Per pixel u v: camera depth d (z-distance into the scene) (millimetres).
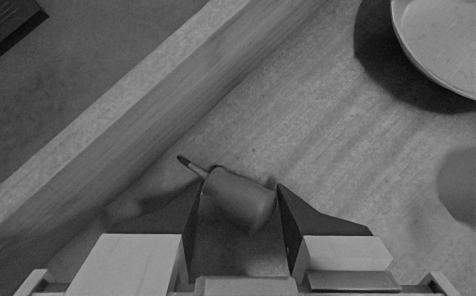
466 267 157
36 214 126
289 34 199
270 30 167
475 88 167
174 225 107
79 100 1196
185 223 109
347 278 95
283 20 171
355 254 94
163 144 177
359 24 202
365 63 194
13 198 111
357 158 178
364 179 174
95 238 183
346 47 198
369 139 180
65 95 1210
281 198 147
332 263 95
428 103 182
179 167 189
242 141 189
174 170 189
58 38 1291
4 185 113
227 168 186
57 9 1335
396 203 169
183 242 105
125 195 189
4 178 1142
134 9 1286
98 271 84
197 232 177
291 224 121
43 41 1296
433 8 183
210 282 71
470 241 160
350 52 197
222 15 122
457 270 157
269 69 200
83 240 184
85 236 184
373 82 190
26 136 1180
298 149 184
